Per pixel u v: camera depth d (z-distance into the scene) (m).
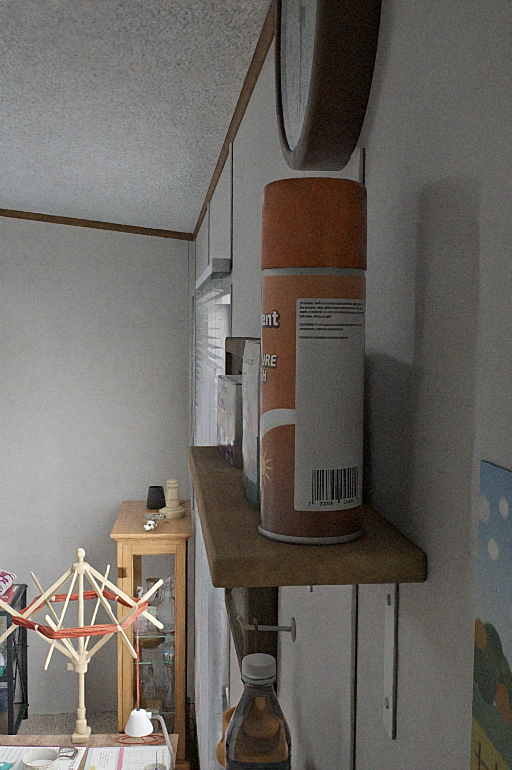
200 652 2.495
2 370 3.917
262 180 1.294
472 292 0.418
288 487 0.504
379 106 0.597
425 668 0.493
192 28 1.265
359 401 0.512
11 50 1.482
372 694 0.617
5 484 3.954
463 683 0.430
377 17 0.594
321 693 0.814
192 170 2.399
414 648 0.514
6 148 2.402
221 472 0.751
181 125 1.874
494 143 0.390
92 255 3.926
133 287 3.957
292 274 0.495
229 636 1.901
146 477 4.025
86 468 3.991
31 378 3.934
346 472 0.506
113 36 1.350
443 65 0.461
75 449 3.979
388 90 0.573
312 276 0.492
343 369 0.500
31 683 4.032
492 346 0.393
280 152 1.097
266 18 1.175
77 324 3.940
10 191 3.265
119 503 4.020
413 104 0.516
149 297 3.968
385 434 0.581
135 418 4.000
